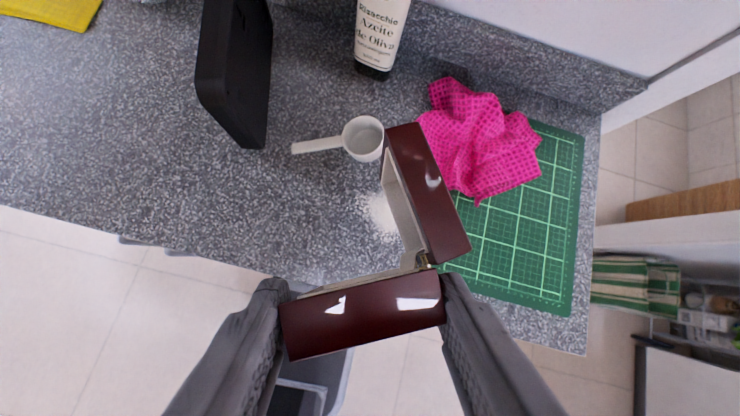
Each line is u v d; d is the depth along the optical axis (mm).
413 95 417
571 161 428
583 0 323
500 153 379
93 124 344
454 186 350
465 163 398
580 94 431
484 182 359
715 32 319
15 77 343
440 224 118
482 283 368
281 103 385
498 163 380
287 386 861
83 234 1106
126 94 358
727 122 1482
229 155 360
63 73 352
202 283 1129
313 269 344
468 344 86
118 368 1030
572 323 376
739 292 1267
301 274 341
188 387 71
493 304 367
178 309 1097
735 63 335
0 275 1040
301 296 116
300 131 380
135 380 1030
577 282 390
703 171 1525
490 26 376
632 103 433
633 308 1135
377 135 380
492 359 79
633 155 1569
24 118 335
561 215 406
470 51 407
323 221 359
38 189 321
